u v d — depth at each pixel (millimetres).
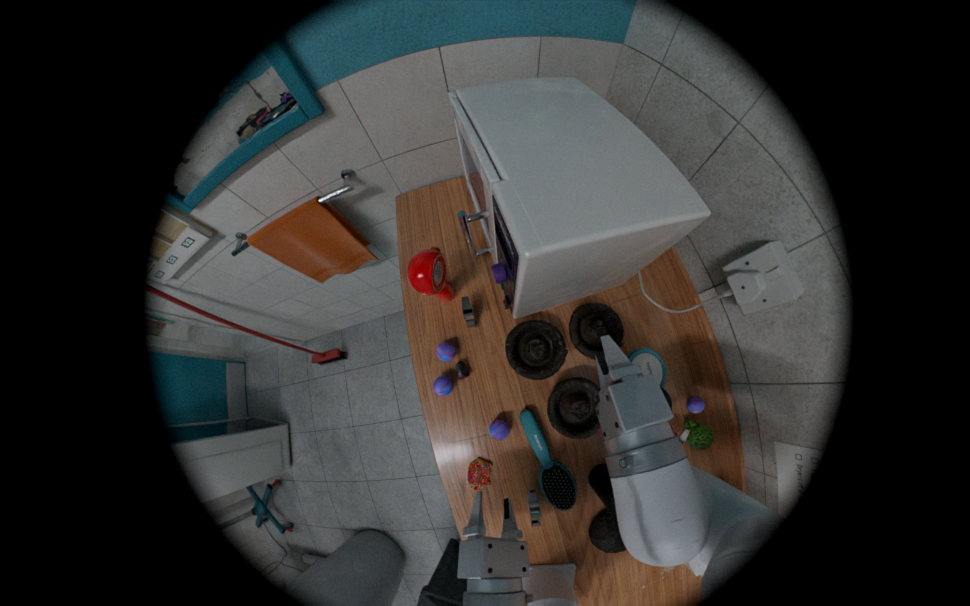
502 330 388
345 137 319
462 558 171
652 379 169
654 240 199
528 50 251
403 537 943
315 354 1106
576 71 297
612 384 193
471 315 358
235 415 1033
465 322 395
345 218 524
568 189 173
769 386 202
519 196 172
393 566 751
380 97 274
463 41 220
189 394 711
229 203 294
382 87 258
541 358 337
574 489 292
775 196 147
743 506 86
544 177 178
